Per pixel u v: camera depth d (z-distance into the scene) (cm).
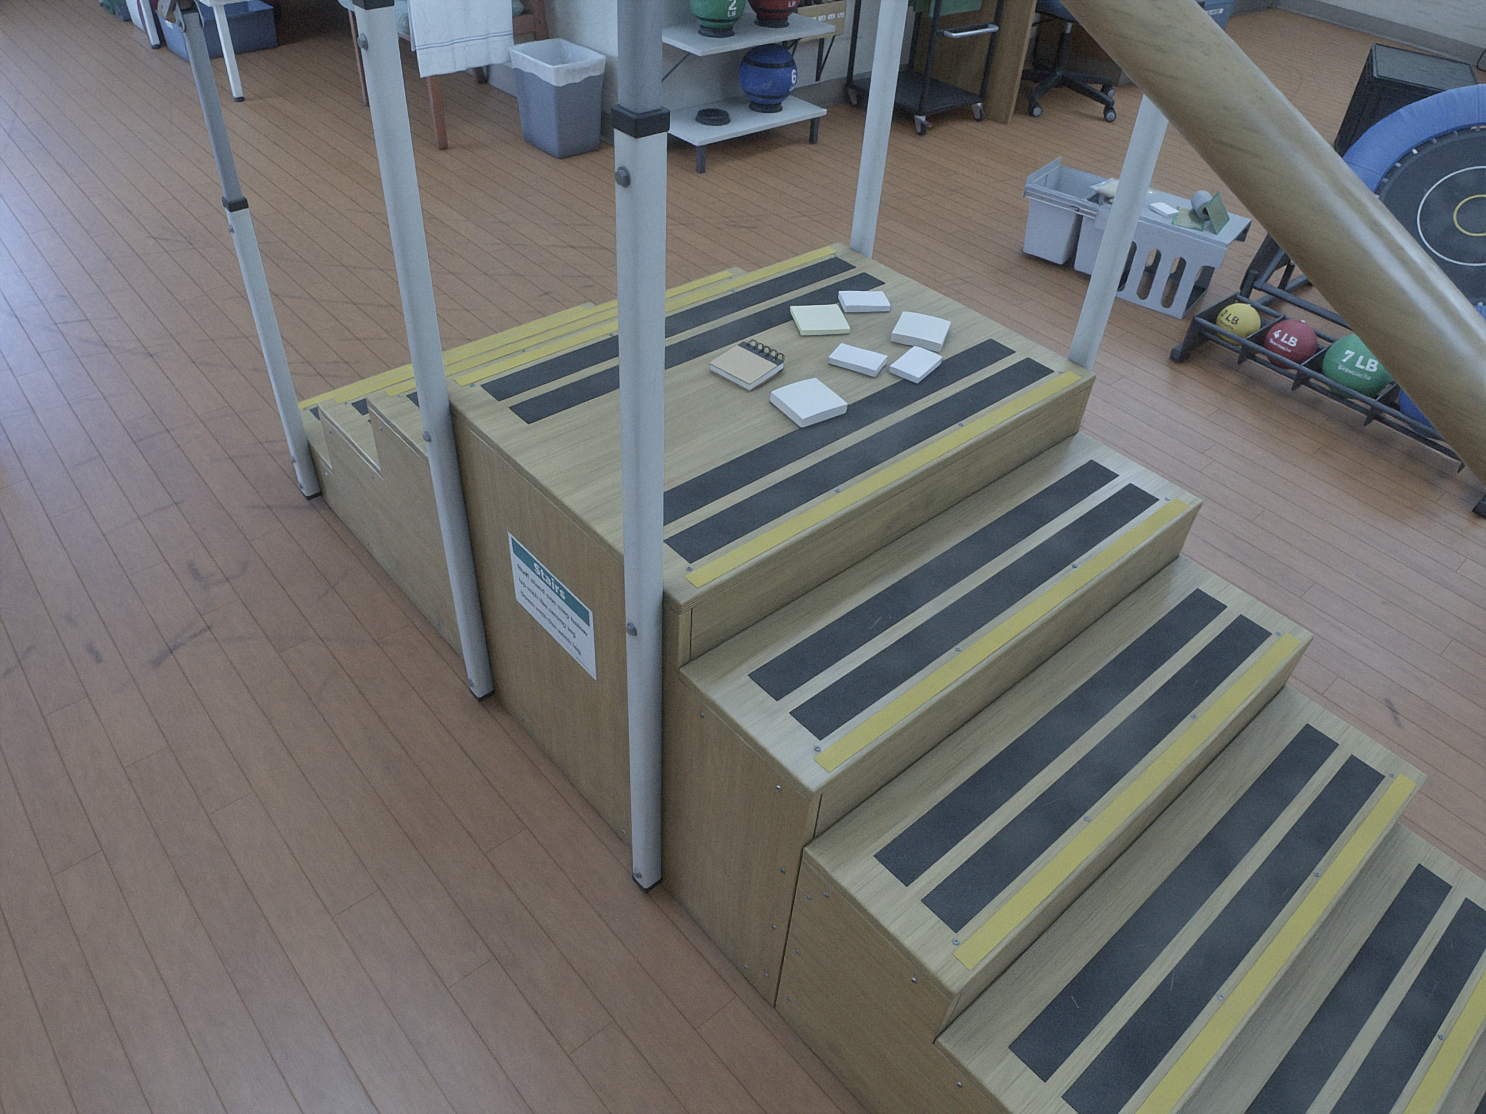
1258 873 123.8
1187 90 44.7
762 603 122.4
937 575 131.4
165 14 152.8
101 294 277.6
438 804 161.1
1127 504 144.9
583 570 126.4
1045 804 117.9
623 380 93.7
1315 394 270.9
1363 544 223.2
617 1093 129.8
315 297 280.9
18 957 137.4
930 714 116.9
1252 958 115.3
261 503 213.7
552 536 129.4
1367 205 42.3
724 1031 136.6
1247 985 112.7
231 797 159.6
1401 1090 113.8
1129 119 437.8
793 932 123.4
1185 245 286.2
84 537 202.9
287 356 257.4
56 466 219.6
